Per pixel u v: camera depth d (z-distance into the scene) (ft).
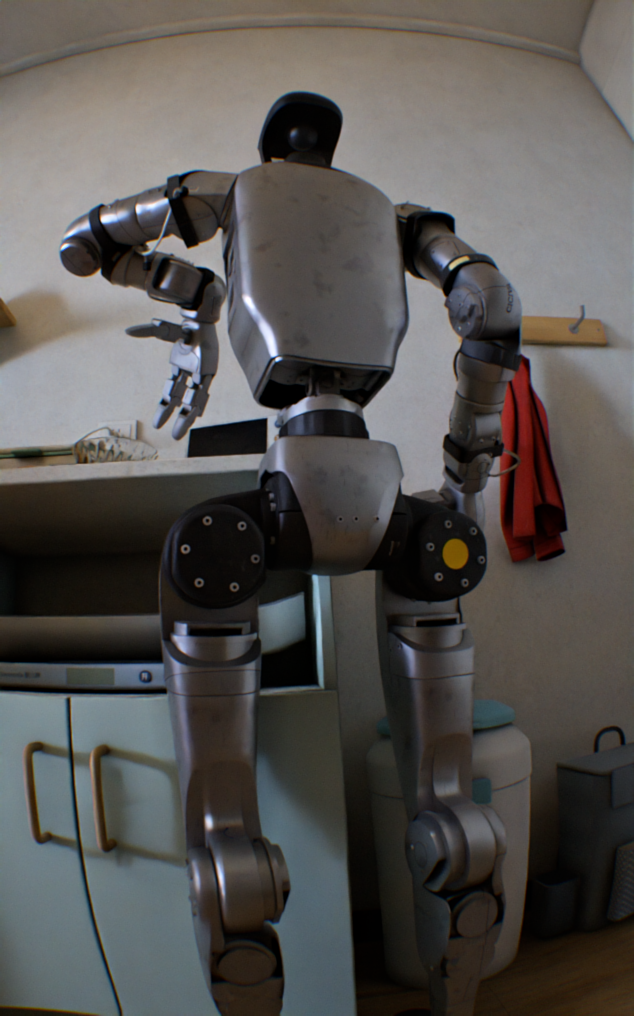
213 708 1.601
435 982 1.514
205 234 2.159
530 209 4.583
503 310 1.949
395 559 1.853
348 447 1.798
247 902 1.314
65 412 3.850
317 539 1.715
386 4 5.217
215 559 1.630
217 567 1.629
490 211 4.542
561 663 3.460
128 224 2.181
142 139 4.704
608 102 5.264
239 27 5.393
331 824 1.839
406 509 1.841
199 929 1.330
